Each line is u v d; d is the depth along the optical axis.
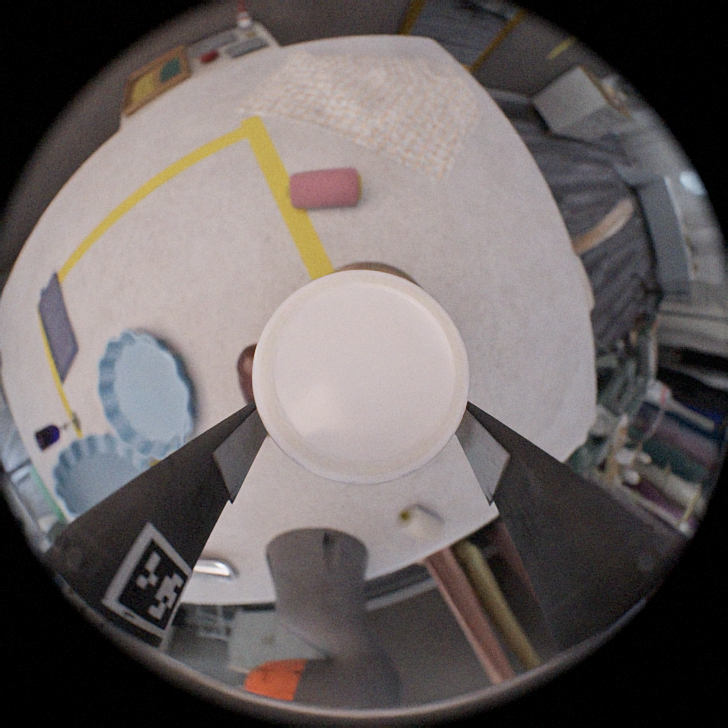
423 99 0.317
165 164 0.296
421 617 1.332
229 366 0.376
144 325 0.341
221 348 0.370
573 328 0.473
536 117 1.248
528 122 1.249
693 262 1.118
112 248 0.303
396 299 0.092
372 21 0.408
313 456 0.076
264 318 0.375
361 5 0.292
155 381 0.352
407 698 0.484
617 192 1.517
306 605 0.271
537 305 0.444
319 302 0.090
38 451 0.289
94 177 0.251
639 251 1.689
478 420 0.082
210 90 0.271
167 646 0.810
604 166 1.442
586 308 0.475
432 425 0.081
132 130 0.249
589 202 1.445
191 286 0.348
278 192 0.347
